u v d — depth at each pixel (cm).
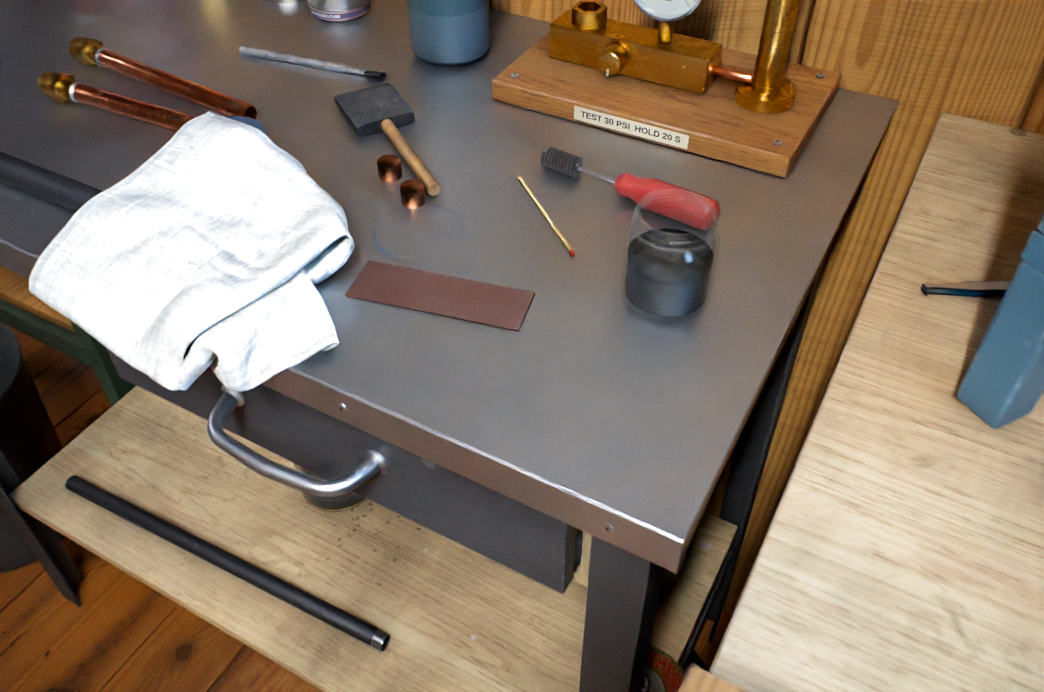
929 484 46.6
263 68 81.5
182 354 54.1
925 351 53.7
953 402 50.7
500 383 52.3
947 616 41.2
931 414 50.1
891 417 49.9
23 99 78.0
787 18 66.3
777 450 108.9
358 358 54.0
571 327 55.7
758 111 70.4
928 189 65.9
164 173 64.2
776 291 57.9
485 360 53.7
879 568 43.0
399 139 70.1
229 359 52.7
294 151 71.2
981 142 70.4
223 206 62.5
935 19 70.3
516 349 54.4
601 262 60.3
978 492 46.2
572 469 47.7
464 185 67.3
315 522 118.0
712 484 48.9
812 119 69.8
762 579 42.7
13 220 65.0
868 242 85.3
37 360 177.8
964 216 63.4
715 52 71.6
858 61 75.3
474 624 107.0
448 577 111.7
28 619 136.7
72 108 76.8
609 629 57.8
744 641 40.4
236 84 79.4
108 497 119.0
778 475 111.5
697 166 68.6
